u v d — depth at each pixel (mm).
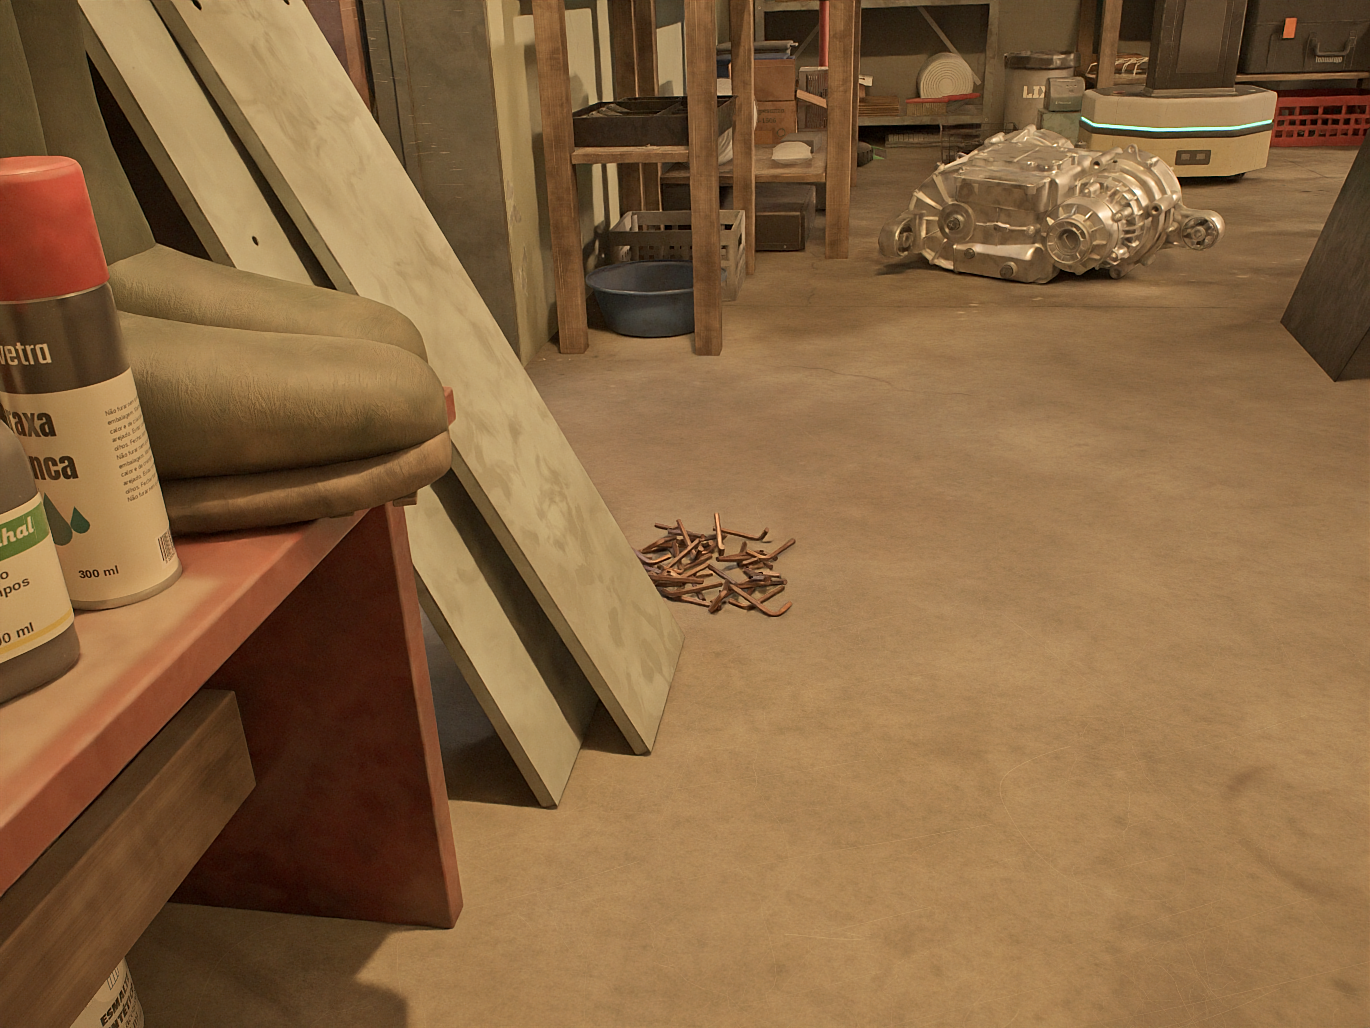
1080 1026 751
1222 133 3424
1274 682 1100
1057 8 4593
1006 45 4677
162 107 789
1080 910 843
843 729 1056
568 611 990
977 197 2499
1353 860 880
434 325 977
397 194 1011
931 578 1313
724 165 2917
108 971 660
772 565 1348
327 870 843
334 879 846
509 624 994
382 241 953
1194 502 1472
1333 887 855
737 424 1790
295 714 786
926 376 1969
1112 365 1987
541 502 1027
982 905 851
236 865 855
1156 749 1013
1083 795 960
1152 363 1989
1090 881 870
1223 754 1003
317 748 796
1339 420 1714
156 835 701
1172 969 791
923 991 782
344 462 570
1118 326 2199
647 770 1012
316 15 1851
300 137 900
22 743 406
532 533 988
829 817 947
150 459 496
